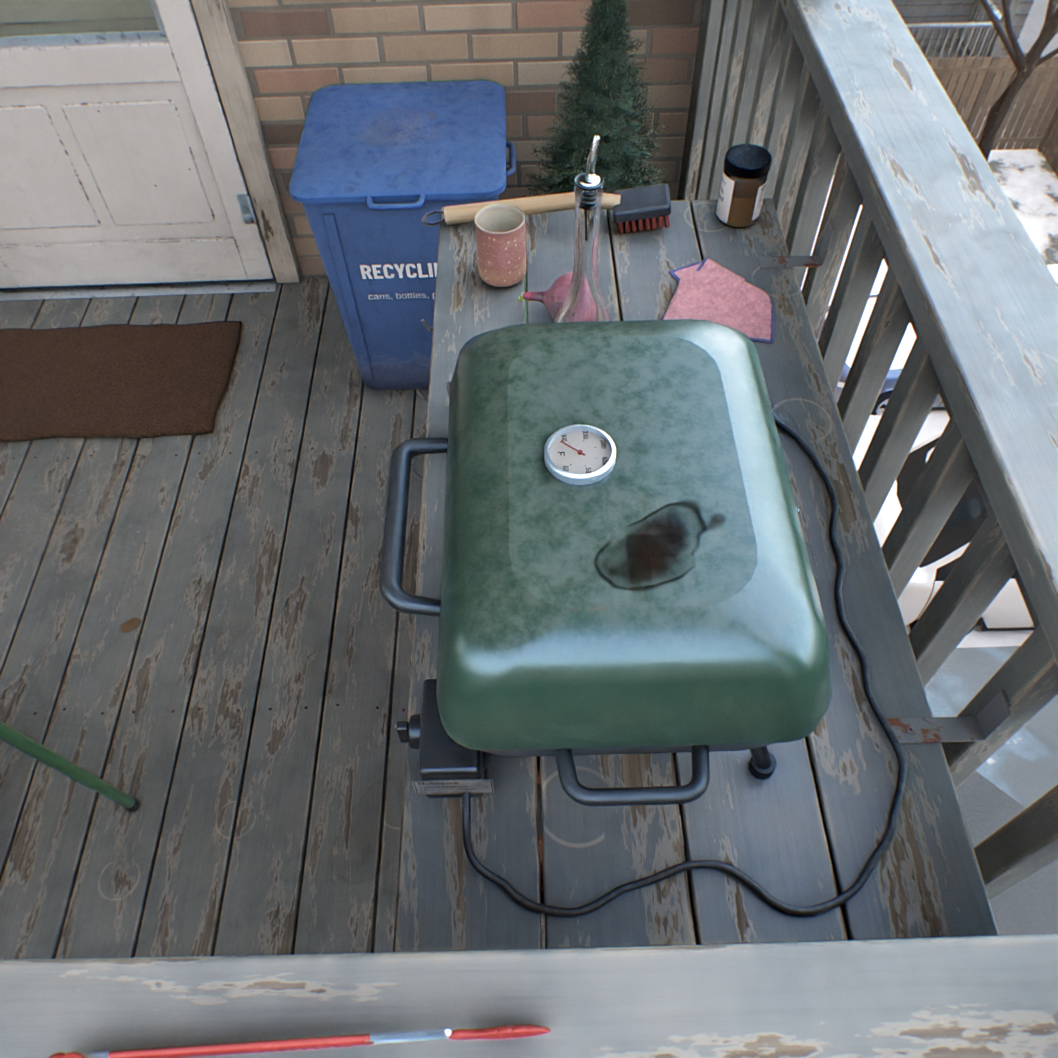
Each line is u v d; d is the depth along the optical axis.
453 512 0.718
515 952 0.530
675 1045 0.499
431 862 0.786
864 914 0.752
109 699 1.806
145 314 2.515
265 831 1.641
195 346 2.421
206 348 2.414
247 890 1.580
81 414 2.277
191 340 2.434
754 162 1.245
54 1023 0.511
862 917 0.751
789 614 0.631
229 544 2.031
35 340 2.445
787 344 1.170
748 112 1.736
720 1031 0.502
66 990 0.521
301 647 1.869
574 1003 0.512
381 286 2.015
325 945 1.524
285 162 2.315
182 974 0.525
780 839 0.791
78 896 1.579
